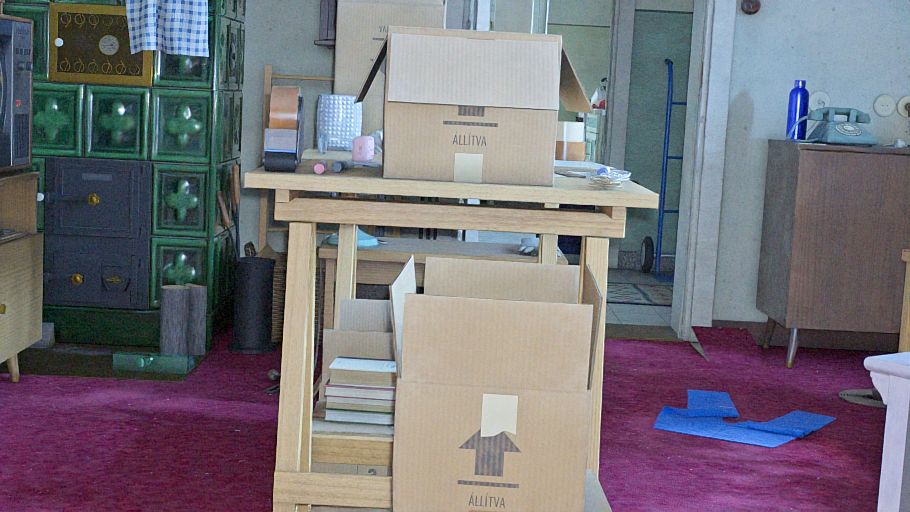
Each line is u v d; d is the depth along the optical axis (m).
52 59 4.297
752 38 4.924
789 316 4.570
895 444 1.652
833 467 3.365
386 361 2.785
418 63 2.177
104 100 4.327
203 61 4.312
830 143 4.582
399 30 2.202
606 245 2.354
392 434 2.639
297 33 4.919
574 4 10.443
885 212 4.526
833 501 3.070
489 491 1.790
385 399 2.683
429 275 2.141
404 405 1.785
